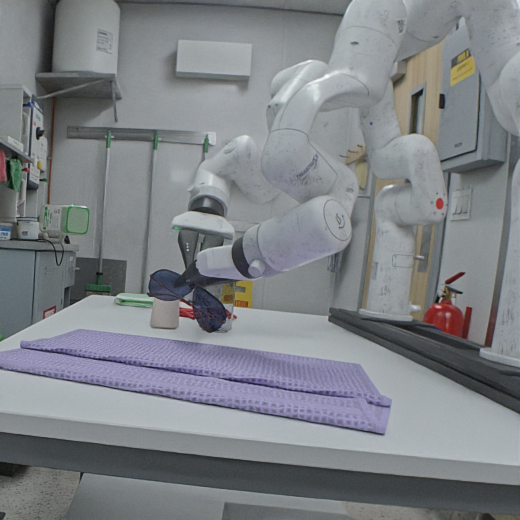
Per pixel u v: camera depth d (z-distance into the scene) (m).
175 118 3.648
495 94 0.603
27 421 0.492
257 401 0.531
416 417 0.548
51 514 1.889
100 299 1.624
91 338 0.897
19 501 1.972
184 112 3.627
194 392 0.558
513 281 0.654
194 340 0.965
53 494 2.046
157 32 3.534
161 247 3.862
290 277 3.732
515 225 0.649
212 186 1.015
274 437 0.462
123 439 0.479
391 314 1.192
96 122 3.755
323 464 0.450
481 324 1.753
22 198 2.786
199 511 1.458
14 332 2.036
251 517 1.042
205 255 0.789
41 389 0.575
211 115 3.597
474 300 1.810
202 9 3.439
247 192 1.043
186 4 3.449
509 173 1.575
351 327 1.271
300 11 3.306
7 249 1.974
